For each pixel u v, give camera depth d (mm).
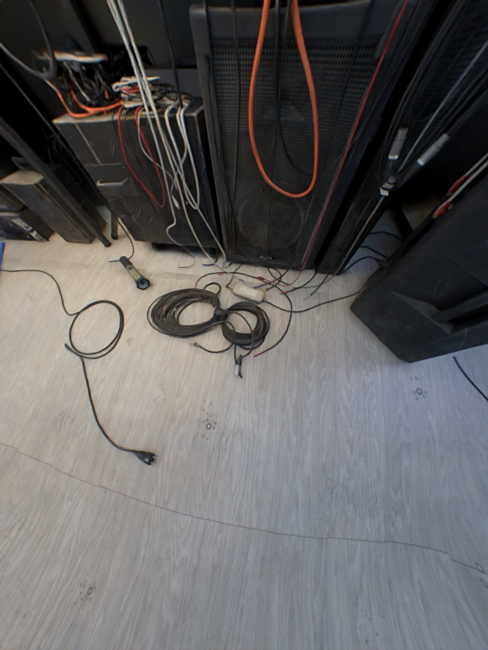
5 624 354
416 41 234
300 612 346
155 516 431
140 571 375
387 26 217
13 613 357
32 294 753
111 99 353
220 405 562
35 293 755
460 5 180
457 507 420
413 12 212
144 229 673
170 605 351
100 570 375
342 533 410
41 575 374
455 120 240
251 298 691
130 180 484
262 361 621
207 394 576
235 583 368
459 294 376
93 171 462
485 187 238
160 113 324
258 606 350
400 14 211
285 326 675
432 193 690
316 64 249
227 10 222
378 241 880
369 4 207
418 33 230
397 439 507
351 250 631
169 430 530
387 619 343
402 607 350
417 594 357
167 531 416
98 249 865
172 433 526
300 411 553
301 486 466
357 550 391
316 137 334
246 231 633
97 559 383
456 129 236
